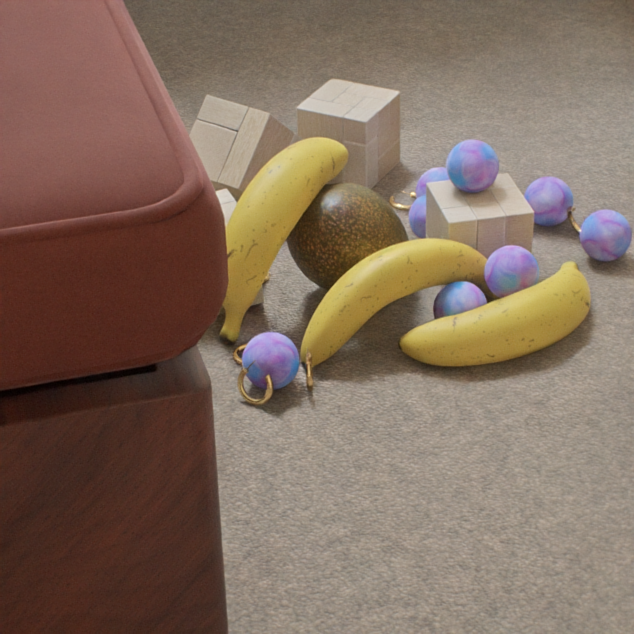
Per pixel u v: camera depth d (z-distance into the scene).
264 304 1.166
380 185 1.311
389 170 1.329
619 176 1.314
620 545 0.941
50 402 0.540
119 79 0.571
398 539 0.950
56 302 0.502
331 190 1.130
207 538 0.575
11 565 0.558
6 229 0.496
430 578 0.922
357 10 1.614
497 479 0.994
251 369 1.060
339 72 1.493
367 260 1.095
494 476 0.997
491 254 1.154
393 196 1.295
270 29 1.580
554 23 1.576
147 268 0.505
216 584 0.587
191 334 0.526
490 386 1.076
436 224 1.169
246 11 1.619
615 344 1.113
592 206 1.274
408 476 0.999
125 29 0.622
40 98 0.554
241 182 1.224
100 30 0.607
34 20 0.607
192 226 0.510
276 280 1.193
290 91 1.462
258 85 1.474
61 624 0.577
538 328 1.088
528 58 1.509
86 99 0.554
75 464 0.545
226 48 1.544
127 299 0.508
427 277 1.102
